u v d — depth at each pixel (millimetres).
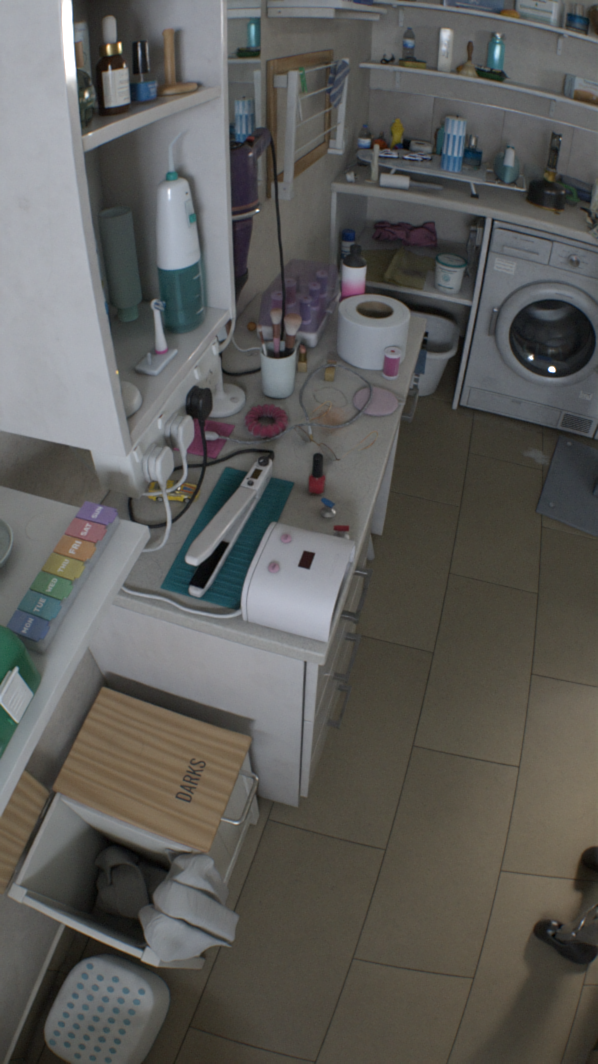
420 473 2244
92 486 984
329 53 1499
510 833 1358
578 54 1732
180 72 604
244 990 1086
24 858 922
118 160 716
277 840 1364
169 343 792
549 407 2370
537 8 1536
